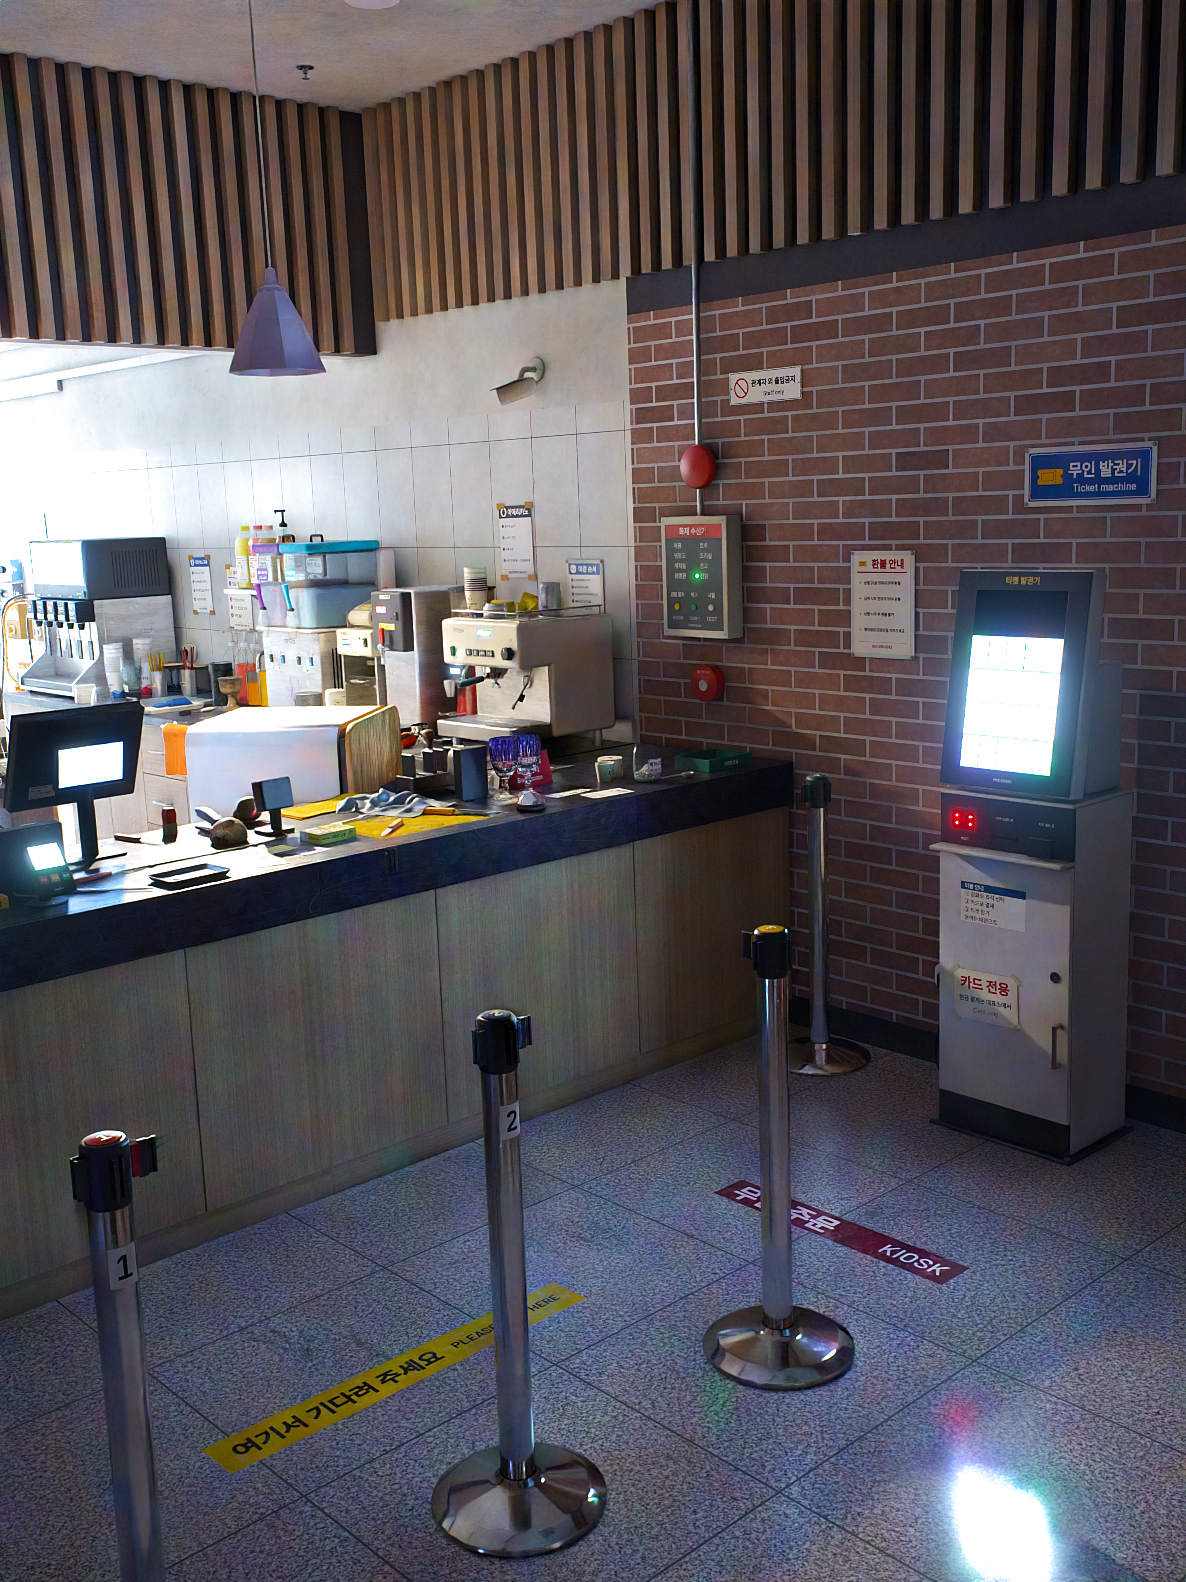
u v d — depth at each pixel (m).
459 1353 3.365
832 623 4.981
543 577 5.961
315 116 6.160
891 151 4.547
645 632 5.603
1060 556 4.364
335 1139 4.132
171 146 5.820
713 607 5.238
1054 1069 4.141
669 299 5.281
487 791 4.774
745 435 5.127
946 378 4.545
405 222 6.185
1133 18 3.958
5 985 3.464
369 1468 2.982
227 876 3.854
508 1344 2.778
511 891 4.446
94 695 7.440
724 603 5.204
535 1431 3.077
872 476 4.785
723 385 5.164
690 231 5.116
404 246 6.208
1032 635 4.089
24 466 9.134
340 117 6.280
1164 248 4.025
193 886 3.764
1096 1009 4.215
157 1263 3.825
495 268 5.835
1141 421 4.136
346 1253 3.835
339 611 6.354
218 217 5.976
